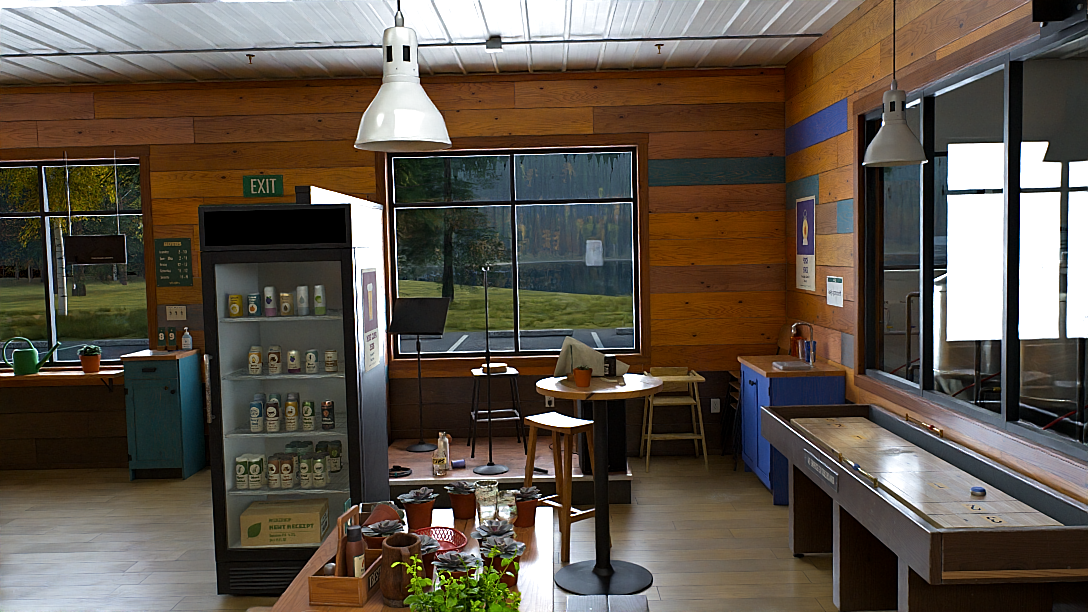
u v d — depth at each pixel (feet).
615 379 15.234
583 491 19.583
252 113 23.481
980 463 12.625
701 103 23.399
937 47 14.174
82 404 24.001
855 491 11.837
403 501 10.294
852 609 13.338
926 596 10.707
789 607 13.784
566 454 16.097
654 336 23.796
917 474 12.417
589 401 19.653
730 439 23.960
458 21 18.199
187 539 17.840
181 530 18.442
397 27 8.010
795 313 22.868
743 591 14.466
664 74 23.352
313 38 19.315
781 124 23.419
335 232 14.173
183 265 23.727
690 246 23.641
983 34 12.670
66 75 22.544
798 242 22.412
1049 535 9.485
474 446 21.569
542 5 17.162
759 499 19.696
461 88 23.409
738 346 23.802
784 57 22.415
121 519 19.330
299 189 16.498
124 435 24.052
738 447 22.274
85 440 24.066
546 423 16.567
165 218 23.671
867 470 12.701
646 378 15.256
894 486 11.833
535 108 23.432
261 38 19.214
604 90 23.391
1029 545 9.493
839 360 19.424
